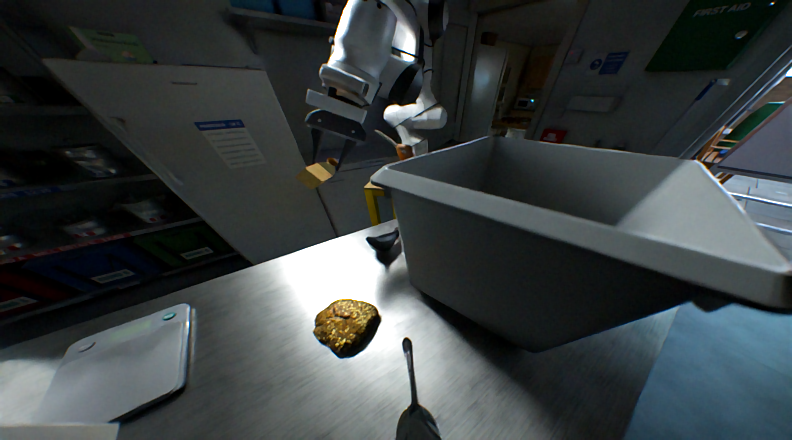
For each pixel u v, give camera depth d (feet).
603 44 4.471
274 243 4.878
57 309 4.175
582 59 4.814
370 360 1.169
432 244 0.950
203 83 2.806
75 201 4.130
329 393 1.040
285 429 0.928
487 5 5.633
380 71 1.259
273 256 5.079
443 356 1.192
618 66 4.458
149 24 3.423
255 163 3.691
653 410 2.985
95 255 3.772
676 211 0.805
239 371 1.114
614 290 0.565
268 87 3.188
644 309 0.550
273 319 1.366
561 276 0.639
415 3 1.627
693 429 2.822
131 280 4.328
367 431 0.927
